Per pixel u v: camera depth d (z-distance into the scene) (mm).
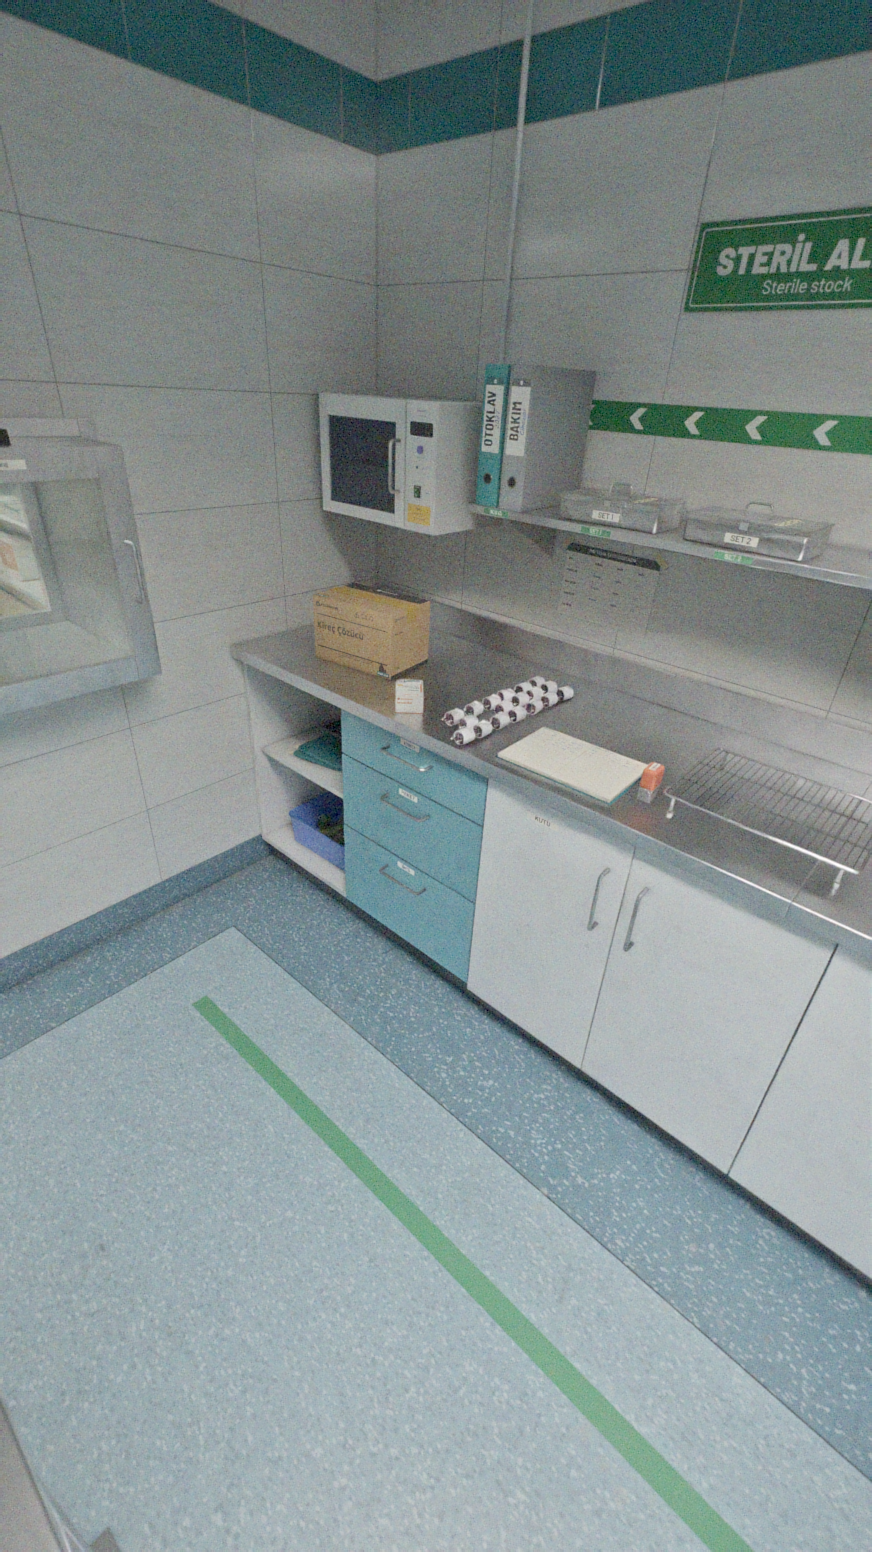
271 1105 1768
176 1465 1189
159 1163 1627
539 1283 1453
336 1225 1529
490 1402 1282
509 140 1692
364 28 1796
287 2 1642
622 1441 1246
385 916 2174
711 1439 1256
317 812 2637
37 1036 1913
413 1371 1315
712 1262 1507
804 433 1493
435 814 1819
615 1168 1675
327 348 2051
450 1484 1186
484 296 1876
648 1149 1722
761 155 1381
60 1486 1162
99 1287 1406
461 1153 1685
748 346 1507
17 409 1533
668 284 1569
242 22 1588
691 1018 1478
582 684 2049
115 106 1470
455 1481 1190
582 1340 1372
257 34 1619
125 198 1541
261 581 2181
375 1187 1604
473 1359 1335
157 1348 1325
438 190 1859
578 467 1833
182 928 2308
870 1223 1359
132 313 1633
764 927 1280
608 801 1456
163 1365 1304
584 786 1495
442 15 1696
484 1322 1388
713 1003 1423
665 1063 1578
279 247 1835
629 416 1728
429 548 2330
